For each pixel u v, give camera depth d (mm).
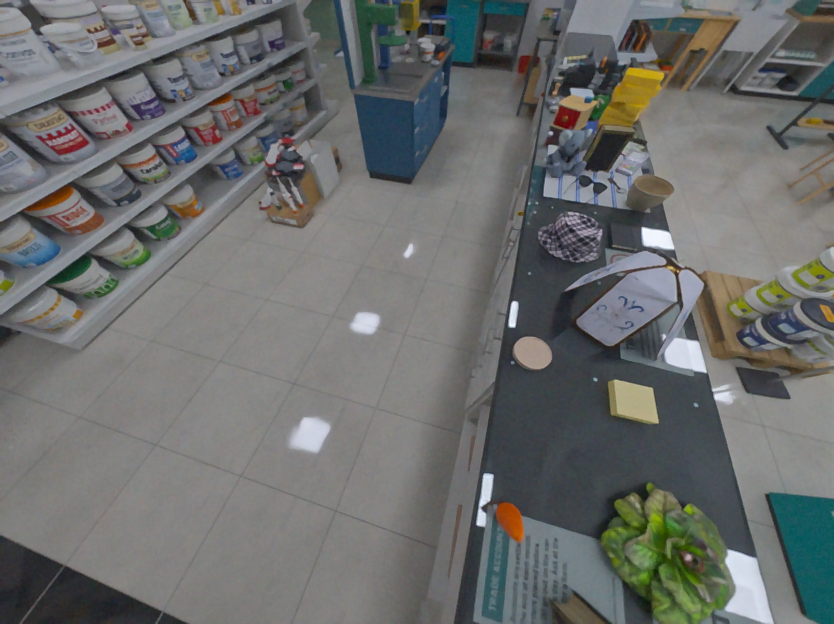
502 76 4771
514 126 3764
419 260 2399
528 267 1027
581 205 1230
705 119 3899
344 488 1485
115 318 2066
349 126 3748
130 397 1746
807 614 1208
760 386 1769
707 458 683
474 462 1090
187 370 1845
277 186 2536
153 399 1740
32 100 1459
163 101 2206
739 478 1517
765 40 3805
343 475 1518
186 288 2223
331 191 2937
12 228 1529
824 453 1586
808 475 1526
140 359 1887
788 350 1772
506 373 802
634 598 548
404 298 2176
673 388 779
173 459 1558
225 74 2472
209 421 1669
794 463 1557
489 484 652
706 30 3874
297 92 3163
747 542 596
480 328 2030
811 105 3268
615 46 2722
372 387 1787
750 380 1791
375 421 1673
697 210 2788
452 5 4341
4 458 1558
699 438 708
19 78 1560
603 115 1528
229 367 1858
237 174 2800
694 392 773
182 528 1390
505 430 717
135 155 1962
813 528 1262
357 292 2207
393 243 2513
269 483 1497
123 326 2029
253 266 2355
